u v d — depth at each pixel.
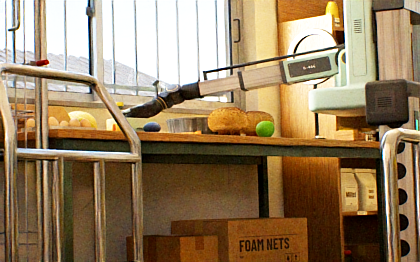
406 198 3.538
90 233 4.244
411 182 3.533
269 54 5.140
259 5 5.116
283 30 5.145
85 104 4.255
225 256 4.029
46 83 3.089
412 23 3.926
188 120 4.033
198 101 4.879
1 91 2.626
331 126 4.922
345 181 5.014
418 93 3.648
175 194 4.604
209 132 4.034
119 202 4.368
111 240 4.320
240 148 3.845
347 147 4.300
